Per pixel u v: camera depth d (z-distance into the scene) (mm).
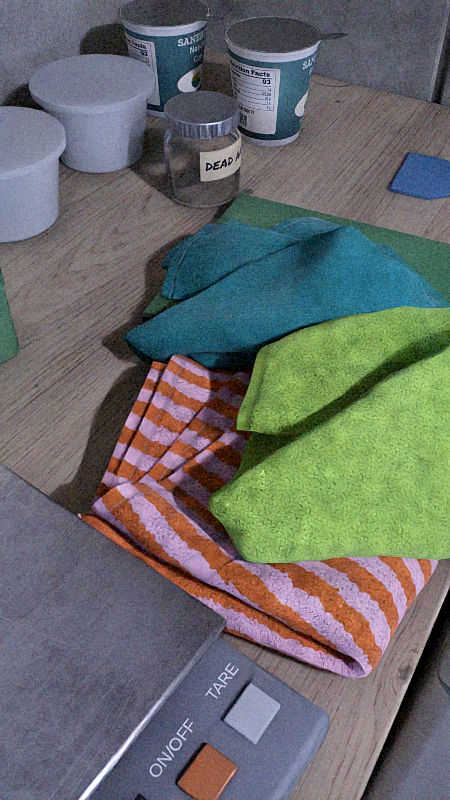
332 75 904
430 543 386
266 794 315
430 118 825
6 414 514
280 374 448
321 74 911
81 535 393
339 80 894
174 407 477
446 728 524
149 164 753
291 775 322
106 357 554
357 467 389
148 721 328
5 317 527
